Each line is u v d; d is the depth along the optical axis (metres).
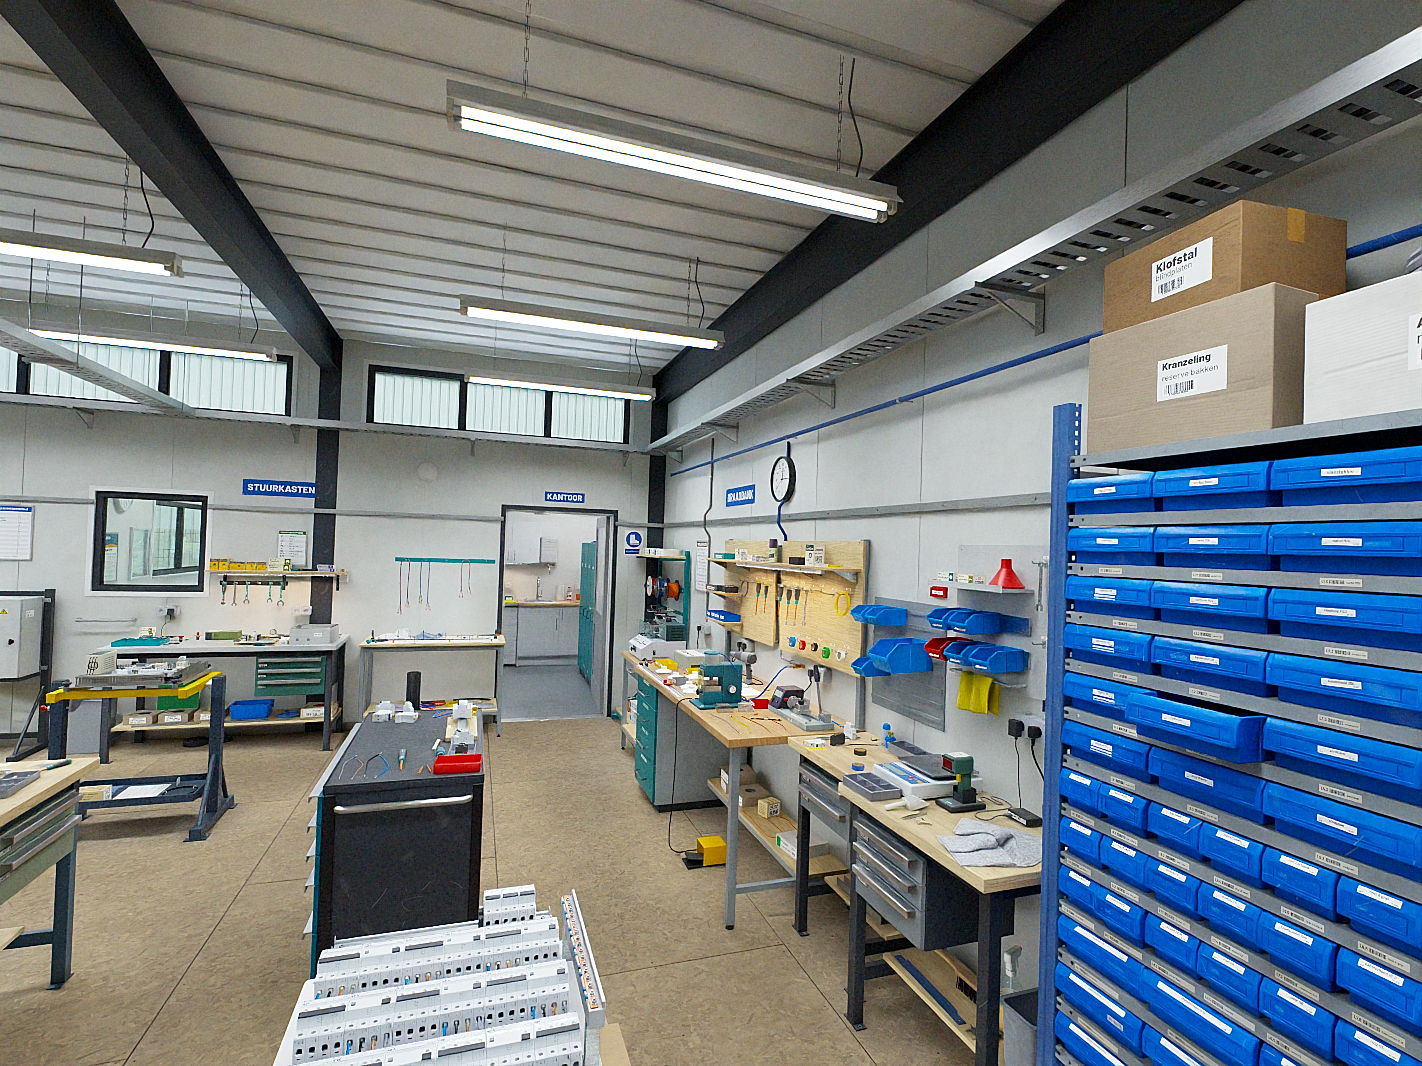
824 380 3.777
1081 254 2.110
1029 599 2.435
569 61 2.554
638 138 2.146
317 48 2.530
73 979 2.694
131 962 2.811
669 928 3.193
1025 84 2.431
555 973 1.231
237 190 3.583
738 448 5.258
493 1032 1.078
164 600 5.816
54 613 5.517
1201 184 1.699
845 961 2.981
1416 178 1.473
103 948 2.898
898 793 2.485
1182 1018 1.416
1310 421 1.296
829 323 3.948
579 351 6.427
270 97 2.824
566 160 3.218
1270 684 1.321
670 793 4.573
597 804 4.678
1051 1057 1.740
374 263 4.511
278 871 3.607
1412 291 1.155
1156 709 1.428
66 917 2.666
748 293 4.792
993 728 2.598
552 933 1.372
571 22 2.362
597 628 7.778
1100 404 1.707
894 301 3.330
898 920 2.311
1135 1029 1.519
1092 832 1.658
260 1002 2.598
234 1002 2.593
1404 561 1.126
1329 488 1.231
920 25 2.324
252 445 6.032
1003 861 1.975
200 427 5.905
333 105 2.863
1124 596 1.588
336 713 5.961
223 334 5.964
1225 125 1.860
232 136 3.113
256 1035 2.427
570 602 10.009
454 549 6.577
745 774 4.402
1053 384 2.386
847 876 3.284
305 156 3.258
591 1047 1.250
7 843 2.283
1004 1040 2.091
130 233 4.198
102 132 3.115
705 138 3.008
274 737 5.961
